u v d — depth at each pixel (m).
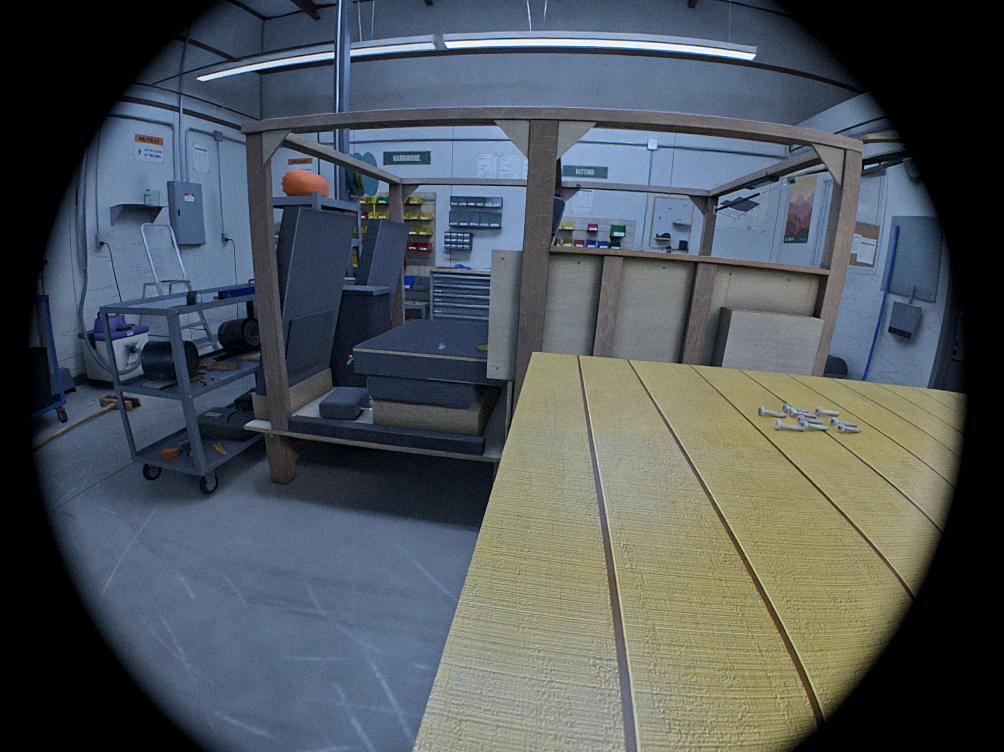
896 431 0.659
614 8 3.818
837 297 1.216
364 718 0.925
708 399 0.788
